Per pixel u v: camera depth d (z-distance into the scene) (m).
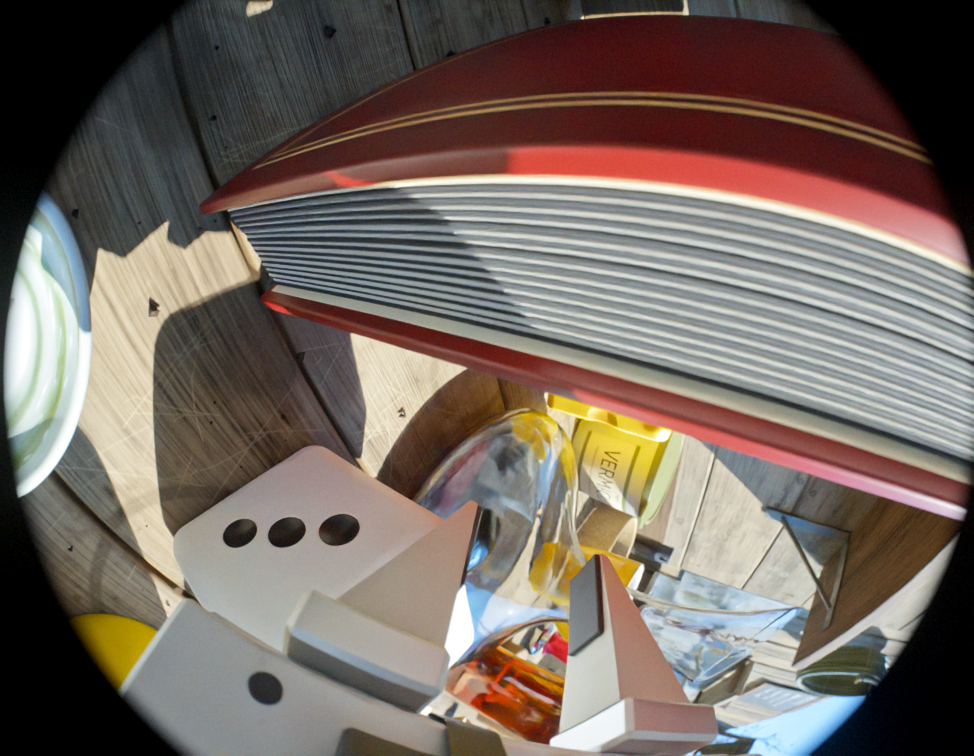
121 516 0.113
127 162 0.090
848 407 0.051
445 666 0.070
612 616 0.106
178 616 0.051
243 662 0.051
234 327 0.147
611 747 0.069
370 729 0.052
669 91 0.051
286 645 0.065
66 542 0.091
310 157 0.083
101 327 0.100
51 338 0.077
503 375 0.090
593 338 0.076
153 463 0.126
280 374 0.170
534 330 0.085
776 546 0.586
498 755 0.052
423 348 0.101
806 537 0.531
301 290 0.138
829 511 0.474
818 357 0.050
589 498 0.550
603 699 0.083
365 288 0.111
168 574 0.134
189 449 0.140
